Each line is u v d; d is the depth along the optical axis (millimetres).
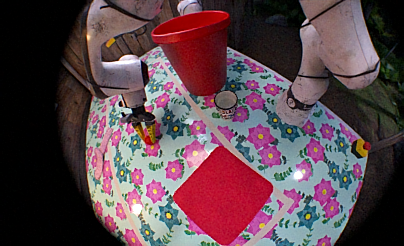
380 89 1543
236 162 349
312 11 120
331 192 250
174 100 514
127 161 325
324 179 286
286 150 369
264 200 271
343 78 160
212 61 375
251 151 374
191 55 316
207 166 341
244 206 263
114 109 484
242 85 563
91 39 76
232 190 295
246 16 4051
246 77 599
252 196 281
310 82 266
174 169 331
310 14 130
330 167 307
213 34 296
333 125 412
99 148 325
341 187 251
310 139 385
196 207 258
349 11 80
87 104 534
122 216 183
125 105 272
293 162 340
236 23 1581
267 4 4937
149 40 894
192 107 488
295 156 352
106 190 225
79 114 402
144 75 244
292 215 231
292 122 416
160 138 399
